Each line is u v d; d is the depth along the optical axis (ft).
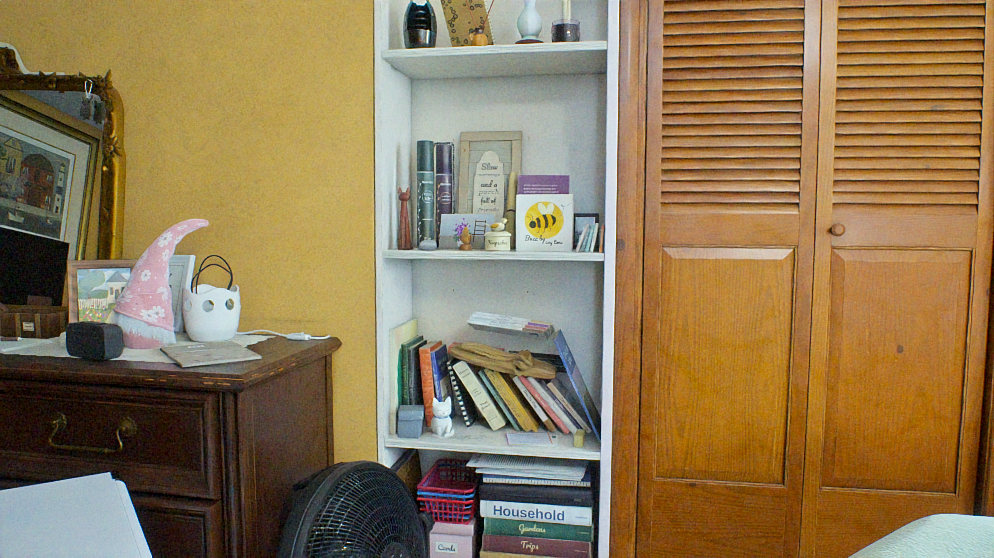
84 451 4.394
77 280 5.181
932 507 5.843
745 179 5.922
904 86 5.633
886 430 5.870
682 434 6.189
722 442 6.131
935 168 5.641
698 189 6.002
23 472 4.529
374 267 5.590
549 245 5.528
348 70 5.495
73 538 3.105
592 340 6.153
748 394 6.057
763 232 5.923
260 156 5.689
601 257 5.250
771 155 5.870
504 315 6.279
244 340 5.362
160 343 5.000
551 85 6.040
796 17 5.743
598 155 6.016
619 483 6.177
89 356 4.546
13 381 4.478
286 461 4.866
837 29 5.684
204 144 5.773
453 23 5.720
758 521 6.122
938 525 2.885
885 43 5.665
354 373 5.690
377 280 5.590
